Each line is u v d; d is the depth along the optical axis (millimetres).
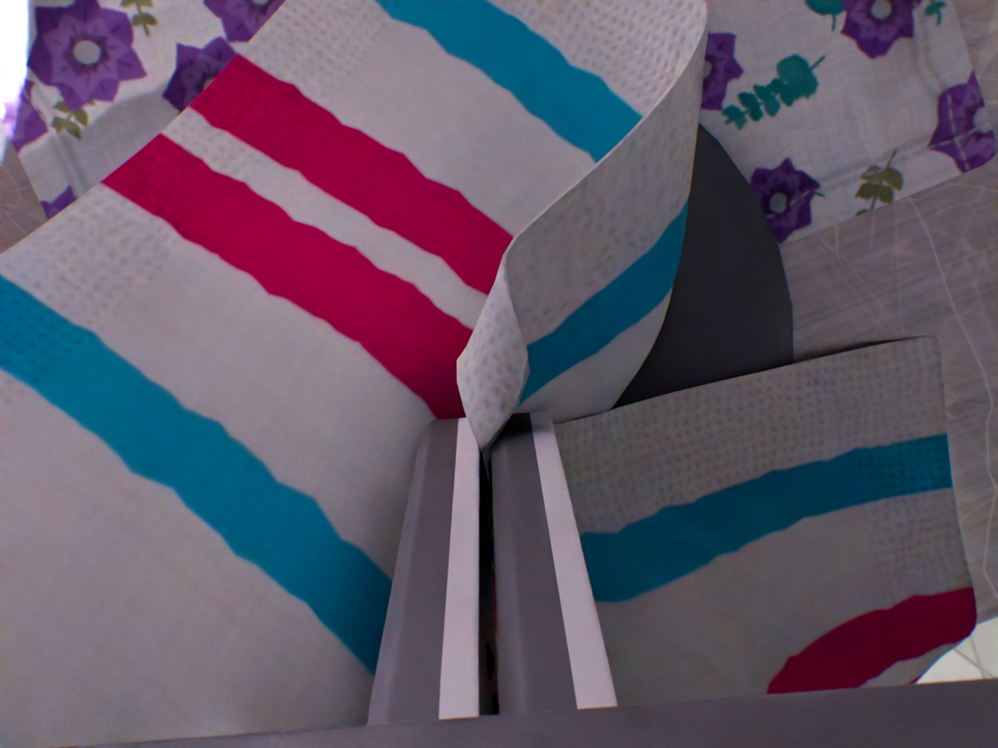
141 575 92
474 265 119
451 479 83
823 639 142
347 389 106
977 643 410
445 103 132
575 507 122
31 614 85
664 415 133
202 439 106
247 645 92
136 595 90
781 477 144
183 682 87
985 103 142
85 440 101
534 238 89
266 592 97
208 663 89
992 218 145
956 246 145
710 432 137
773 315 139
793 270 146
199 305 116
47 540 90
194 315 115
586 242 98
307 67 134
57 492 95
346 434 104
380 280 115
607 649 107
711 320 139
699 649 117
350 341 109
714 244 137
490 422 91
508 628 60
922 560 151
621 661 107
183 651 89
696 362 139
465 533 72
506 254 86
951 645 156
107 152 142
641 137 95
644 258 110
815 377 142
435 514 76
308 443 104
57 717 81
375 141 130
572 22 129
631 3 122
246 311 114
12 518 90
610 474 128
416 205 124
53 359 106
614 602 113
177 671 87
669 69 118
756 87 141
